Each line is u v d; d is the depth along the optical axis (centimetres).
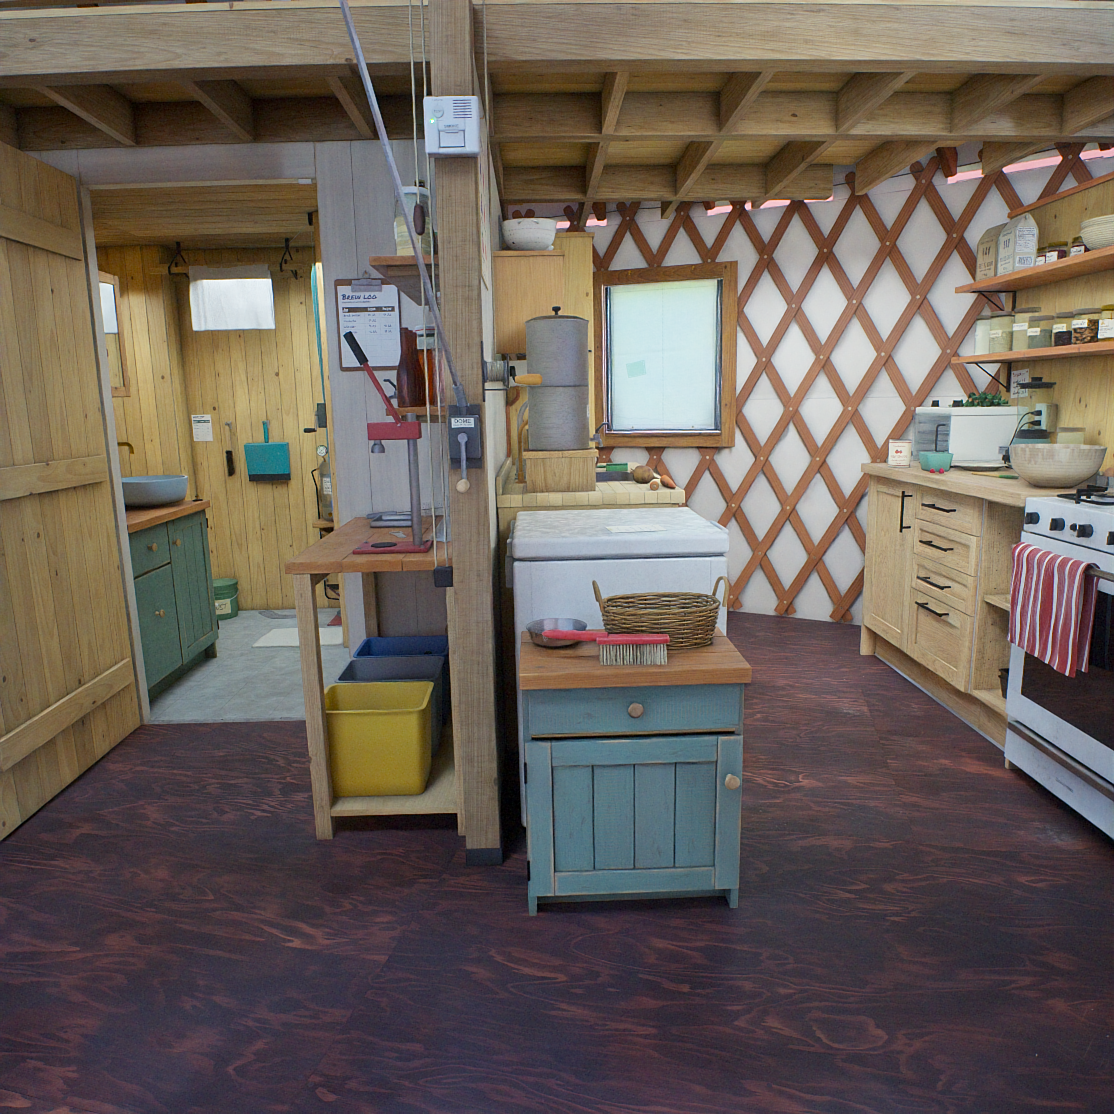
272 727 307.2
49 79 213.4
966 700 296.1
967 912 187.1
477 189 187.8
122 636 296.8
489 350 250.0
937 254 373.2
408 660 272.2
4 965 174.7
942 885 198.0
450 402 189.5
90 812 243.3
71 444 266.5
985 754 270.0
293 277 441.4
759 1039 151.4
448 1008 161.4
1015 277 303.7
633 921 187.8
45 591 250.2
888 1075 142.0
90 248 280.1
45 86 218.6
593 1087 141.5
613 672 174.9
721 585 212.1
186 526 361.0
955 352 376.3
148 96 264.0
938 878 201.0
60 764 255.1
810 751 276.3
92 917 191.9
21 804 234.7
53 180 257.8
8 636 231.6
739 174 361.5
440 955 177.3
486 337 235.7
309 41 210.1
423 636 296.9
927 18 213.3
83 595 271.6
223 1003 163.3
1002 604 265.5
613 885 187.4
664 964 172.9
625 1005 161.2
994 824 225.6
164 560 338.5
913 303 383.1
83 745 268.7
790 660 372.9
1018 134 278.9
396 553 220.1
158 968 173.9
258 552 480.3
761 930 183.3
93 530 278.9
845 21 212.9
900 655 350.9
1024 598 230.3
